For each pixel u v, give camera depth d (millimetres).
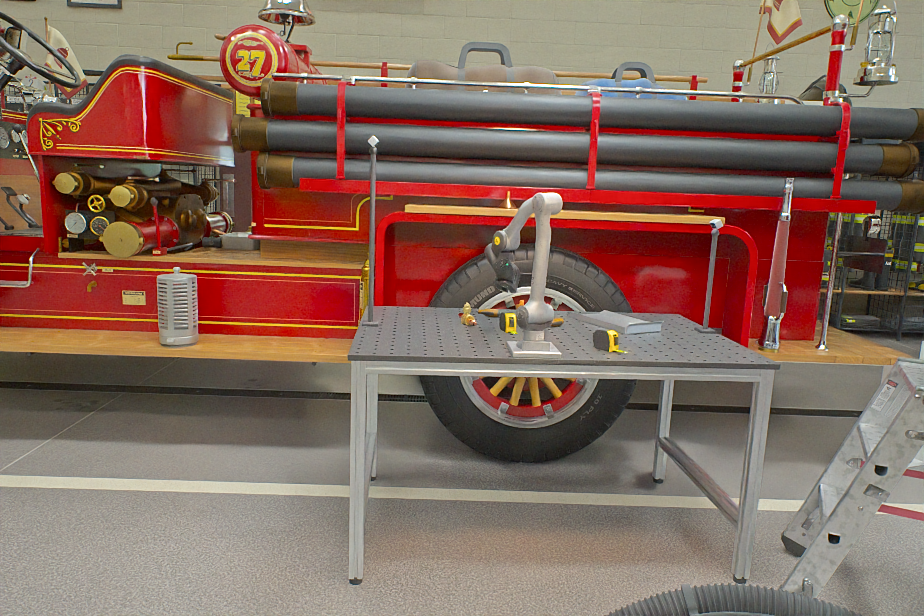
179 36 6422
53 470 2951
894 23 3076
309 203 3235
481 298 3070
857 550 2548
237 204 6556
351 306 3345
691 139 3054
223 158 4124
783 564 2428
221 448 3260
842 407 4307
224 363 4745
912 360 2244
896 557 2510
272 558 2334
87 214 3269
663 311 3344
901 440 1949
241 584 2178
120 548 2360
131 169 4016
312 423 3643
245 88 3184
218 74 6486
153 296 3324
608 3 6416
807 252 3305
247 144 3023
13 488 2771
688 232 3281
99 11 6375
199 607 2054
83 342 3103
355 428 2106
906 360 2251
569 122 3037
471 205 3246
